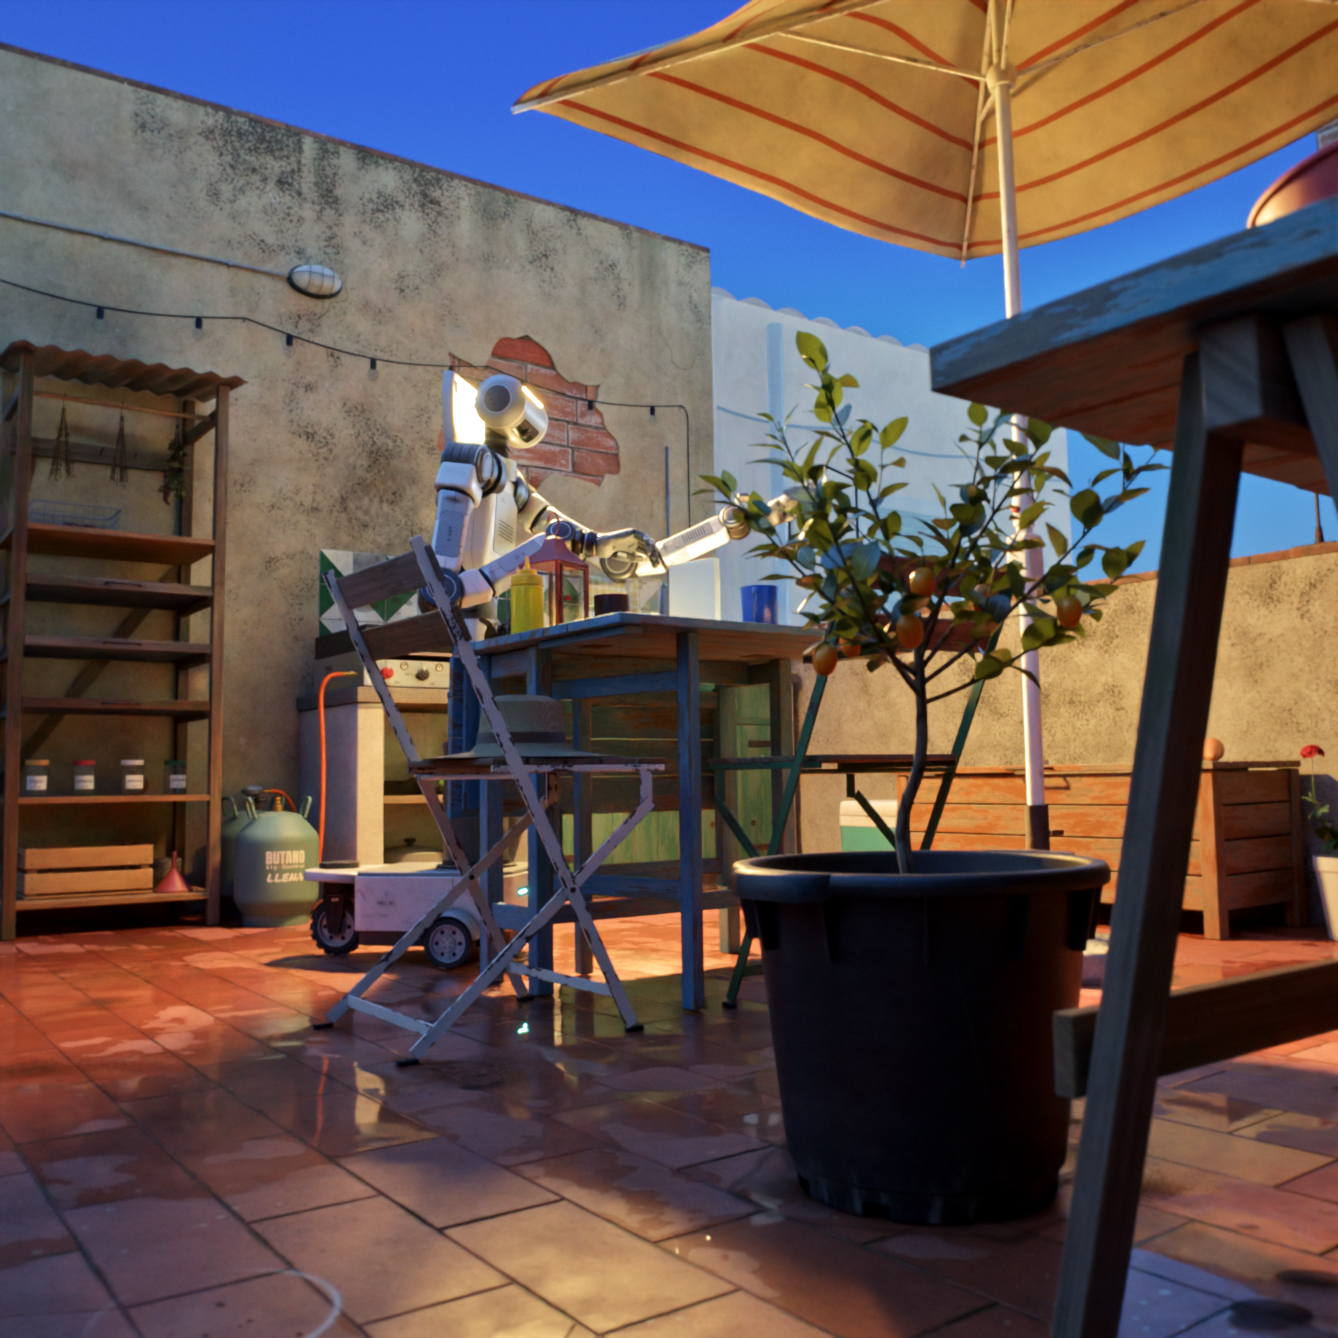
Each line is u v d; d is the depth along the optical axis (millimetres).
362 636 2283
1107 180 3387
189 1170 1371
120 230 4201
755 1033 2082
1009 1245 1121
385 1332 960
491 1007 2356
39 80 4080
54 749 3947
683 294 5655
